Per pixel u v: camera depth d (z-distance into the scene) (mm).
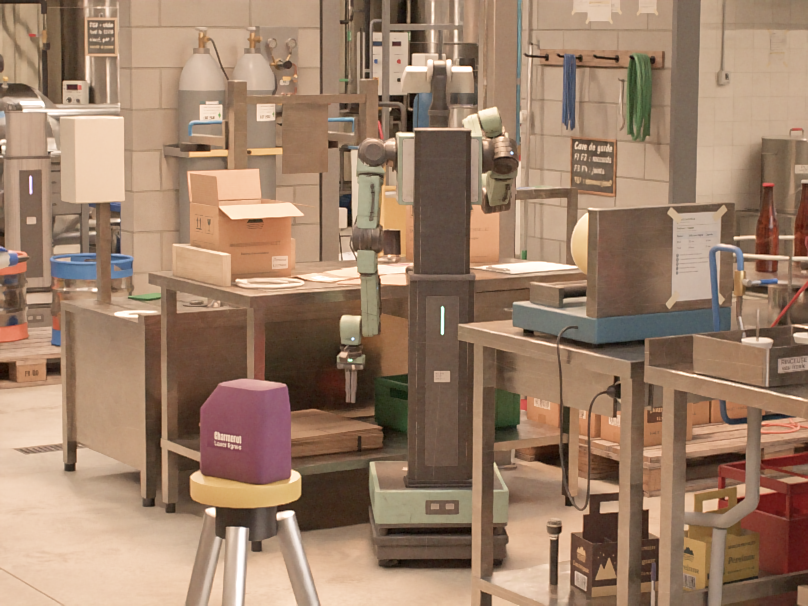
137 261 10214
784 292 5301
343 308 7296
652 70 11131
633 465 4776
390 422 7021
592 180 11627
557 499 7126
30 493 7168
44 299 10761
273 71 10444
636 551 4810
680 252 4974
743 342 4464
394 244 7228
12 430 8292
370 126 7283
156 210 10238
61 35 15440
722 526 4707
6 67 16289
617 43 11369
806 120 13178
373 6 18016
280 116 10551
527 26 12022
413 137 6177
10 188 10632
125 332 7064
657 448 7305
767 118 13000
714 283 4701
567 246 7970
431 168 6080
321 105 7185
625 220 4874
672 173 11036
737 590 4817
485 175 6544
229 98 7013
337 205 10814
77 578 6061
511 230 7542
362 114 7291
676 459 4646
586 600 5121
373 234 6218
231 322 7063
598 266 4847
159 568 6179
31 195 10677
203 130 10043
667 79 11031
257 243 6611
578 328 4920
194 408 7069
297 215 6575
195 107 10029
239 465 2600
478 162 6198
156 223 10246
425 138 6068
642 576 5193
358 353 6367
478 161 6197
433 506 6134
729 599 4806
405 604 5807
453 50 17073
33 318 10729
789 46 13031
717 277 5045
